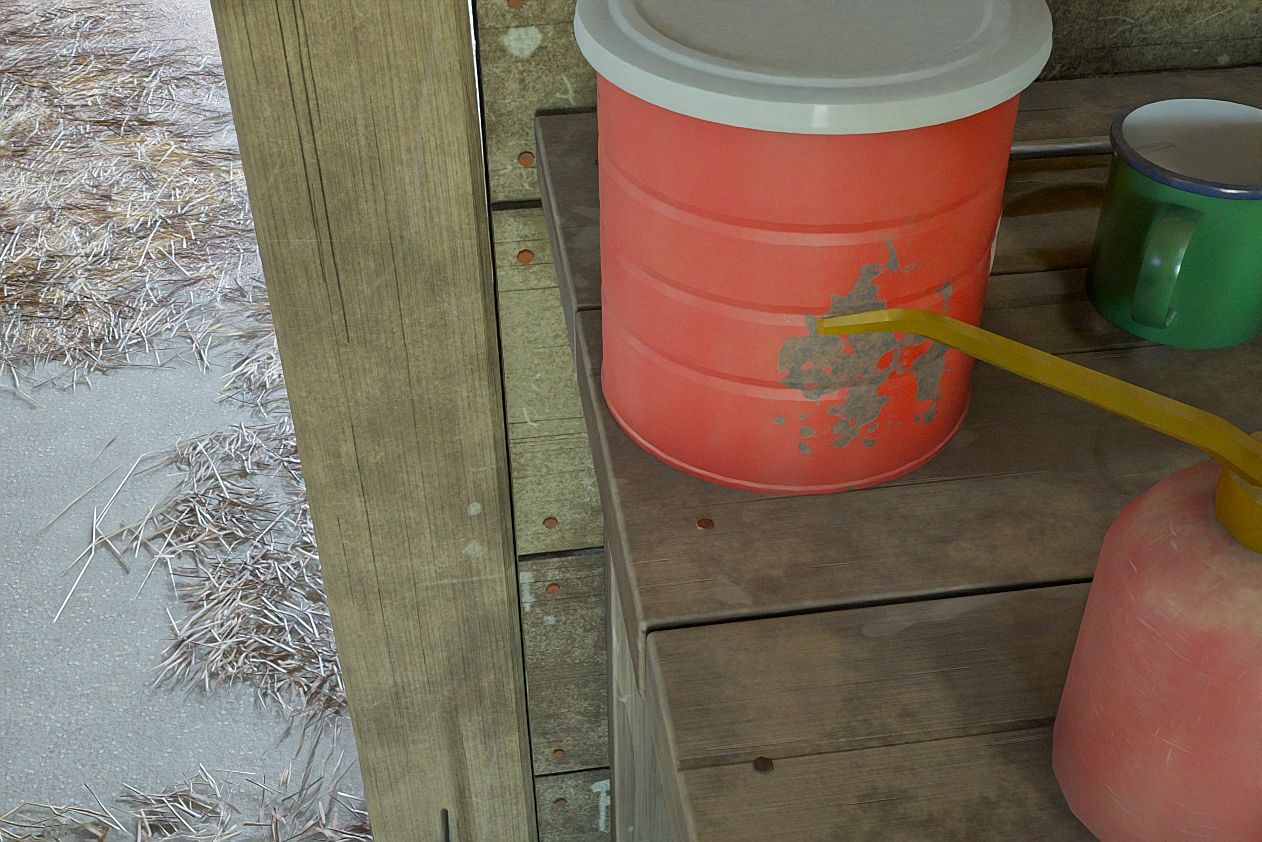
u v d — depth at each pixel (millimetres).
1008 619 487
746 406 518
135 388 2069
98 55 3002
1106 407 314
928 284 496
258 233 821
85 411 2026
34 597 1731
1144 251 599
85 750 1546
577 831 1219
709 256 486
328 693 1603
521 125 809
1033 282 657
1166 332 612
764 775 435
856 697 460
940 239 486
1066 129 781
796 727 450
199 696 1606
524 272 870
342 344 868
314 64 759
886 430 529
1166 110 630
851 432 524
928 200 472
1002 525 525
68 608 1716
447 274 849
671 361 525
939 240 486
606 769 1180
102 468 1925
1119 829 403
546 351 908
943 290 504
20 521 1841
